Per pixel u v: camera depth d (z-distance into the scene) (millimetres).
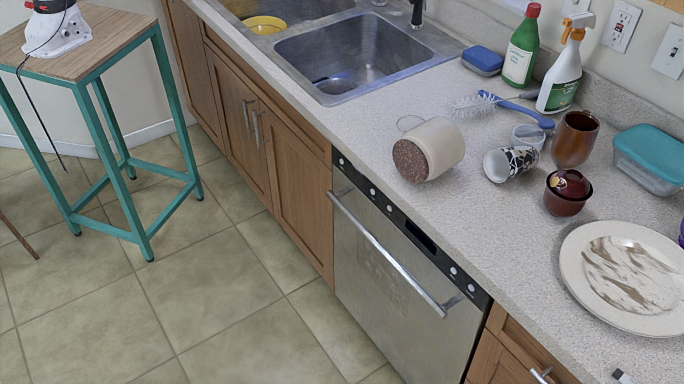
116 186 1881
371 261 1542
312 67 1820
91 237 2295
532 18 1369
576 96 1431
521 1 1498
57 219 2370
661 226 1129
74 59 1636
